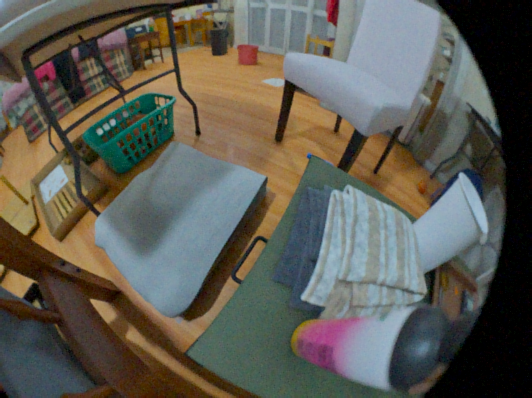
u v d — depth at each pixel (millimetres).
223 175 593
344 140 925
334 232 201
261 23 2204
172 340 409
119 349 220
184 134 995
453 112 325
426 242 136
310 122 1040
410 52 245
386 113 319
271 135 951
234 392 293
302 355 119
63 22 166
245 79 1553
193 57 2434
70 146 431
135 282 409
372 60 446
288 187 728
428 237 133
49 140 839
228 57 2288
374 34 361
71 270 319
